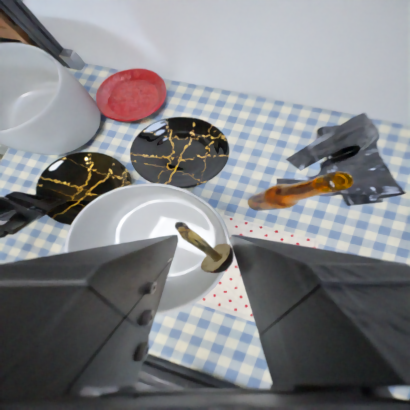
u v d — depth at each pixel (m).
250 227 0.339
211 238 0.312
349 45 0.244
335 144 0.325
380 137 0.352
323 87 0.320
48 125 0.281
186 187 0.329
